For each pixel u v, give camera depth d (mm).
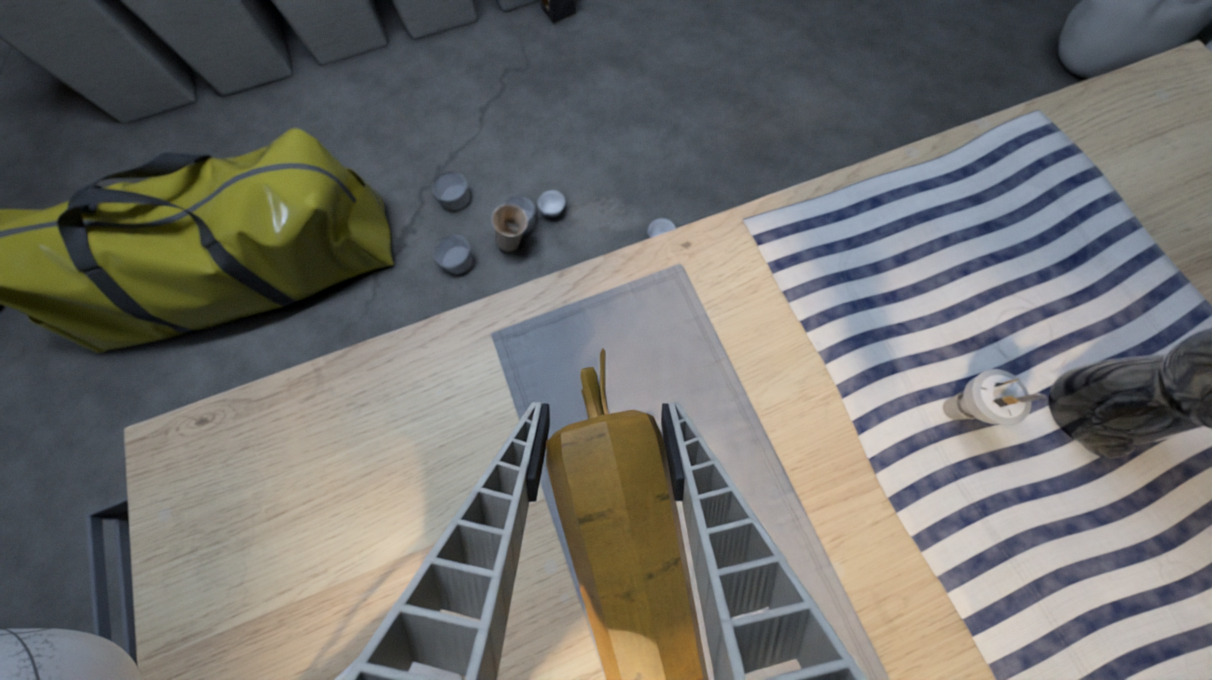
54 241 1000
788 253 439
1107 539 358
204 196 1074
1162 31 1307
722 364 406
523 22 1636
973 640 339
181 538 369
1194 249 436
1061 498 368
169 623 350
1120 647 335
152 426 397
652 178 1421
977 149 474
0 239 990
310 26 1462
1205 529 359
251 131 1500
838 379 400
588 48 1593
